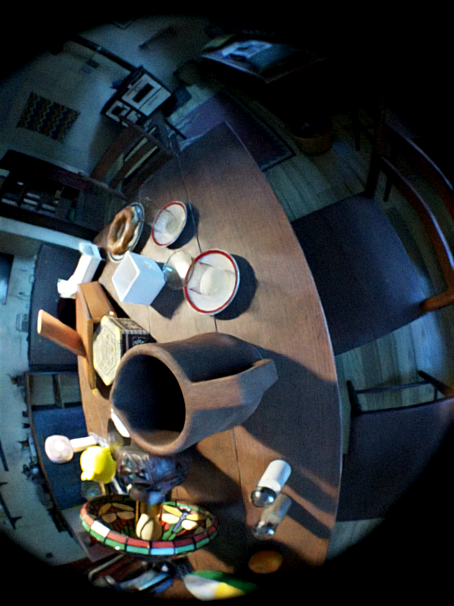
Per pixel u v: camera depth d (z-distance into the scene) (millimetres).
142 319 463
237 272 293
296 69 468
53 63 995
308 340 229
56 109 1863
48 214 1967
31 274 2284
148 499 222
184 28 937
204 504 279
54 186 2153
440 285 382
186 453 305
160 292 431
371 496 215
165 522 259
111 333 403
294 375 234
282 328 256
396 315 312
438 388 241
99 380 589
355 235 397
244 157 321
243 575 154
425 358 416
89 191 3478
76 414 1832
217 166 365
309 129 722
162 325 414
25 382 1556
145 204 526
